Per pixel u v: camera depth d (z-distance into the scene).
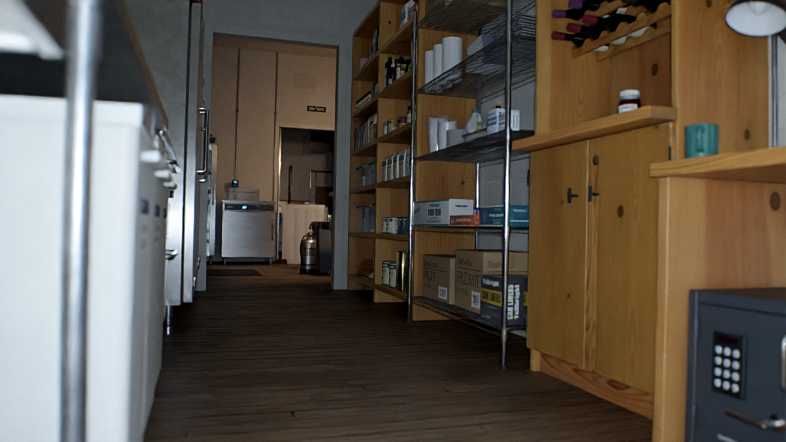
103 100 1.501
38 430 0.887
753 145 1.753
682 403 1.544
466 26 3.549
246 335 3.020
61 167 0.893
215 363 2.392
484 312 2.681
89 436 0.909
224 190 9.004
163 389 1.993
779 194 1.654
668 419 1.530
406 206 4.554
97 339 0.912
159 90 2.948
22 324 0.879
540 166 2.320
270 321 3.480
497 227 2.486
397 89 4.205
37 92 1.412
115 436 0.922
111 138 0.914
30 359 0.883
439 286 3.311
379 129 4.493
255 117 9.150
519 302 2.540
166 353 2.548
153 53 2.940
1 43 0.543
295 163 13.018
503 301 2.424
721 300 1.431
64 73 1.227
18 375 0.878
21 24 0.473
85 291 0.854
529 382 2.200
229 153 9.029
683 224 1.547
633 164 1.807
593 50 2.420
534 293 2.340
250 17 5.134
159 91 2.948
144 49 2.927
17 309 0.877
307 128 9.384
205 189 5.001
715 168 1.362
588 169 2.025
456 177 3.725
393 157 4.201
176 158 2.972
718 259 1.583
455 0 3.138
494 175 3.529
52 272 0.891
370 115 5.211
